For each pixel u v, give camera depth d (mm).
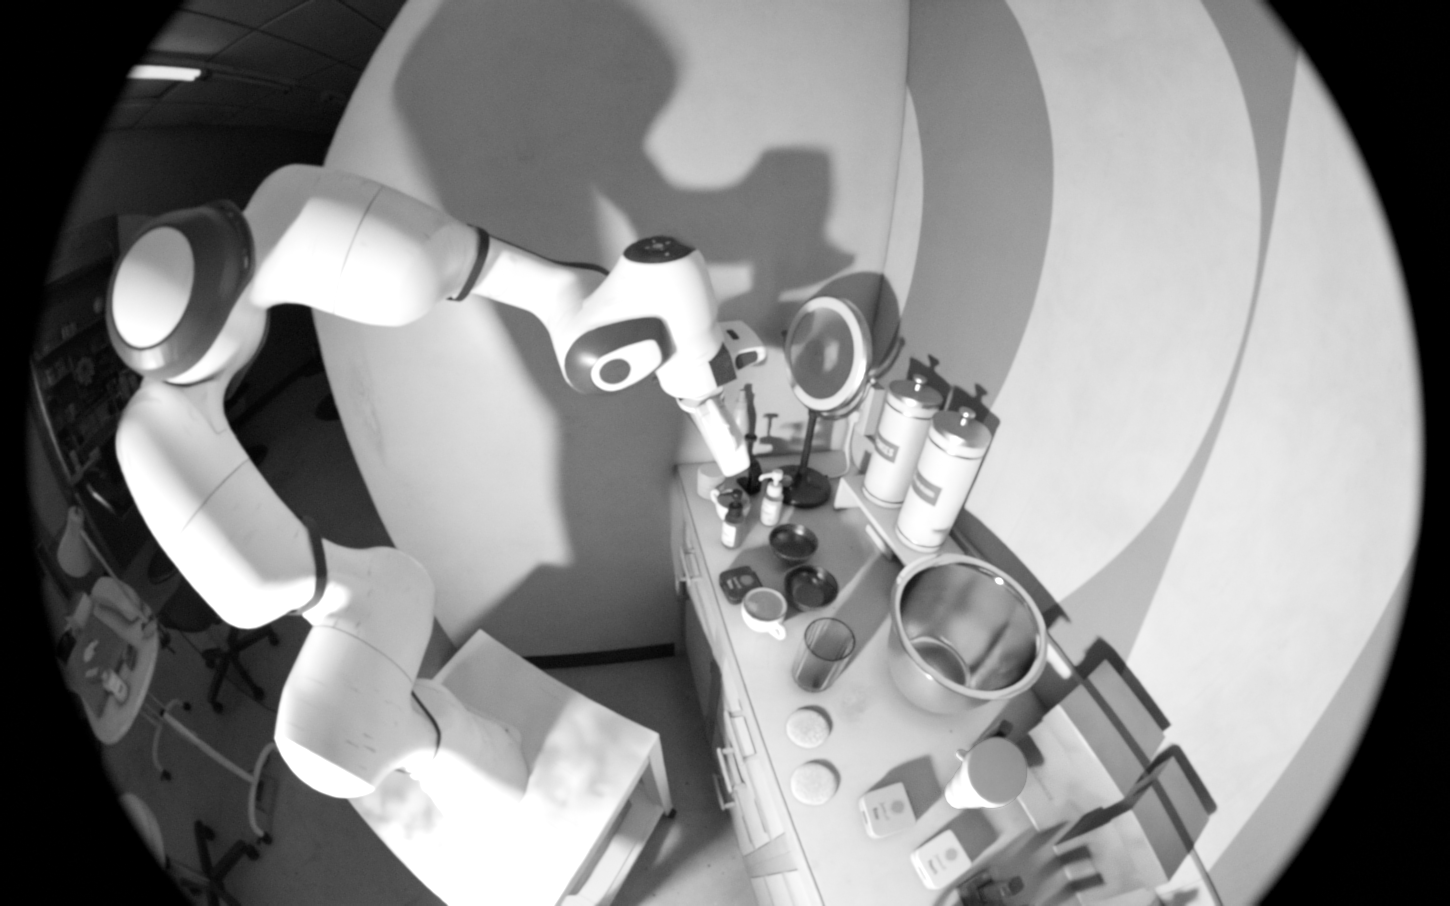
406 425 721
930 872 263
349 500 1799
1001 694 350
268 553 170
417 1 302
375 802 321
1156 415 315
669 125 580
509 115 496
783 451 1010
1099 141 295
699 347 436
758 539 760
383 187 205
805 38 525
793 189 691
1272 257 127
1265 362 164
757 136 623
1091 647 392
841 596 651
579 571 1049
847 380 687
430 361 675
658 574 1127
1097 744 252
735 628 590
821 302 717
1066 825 271
